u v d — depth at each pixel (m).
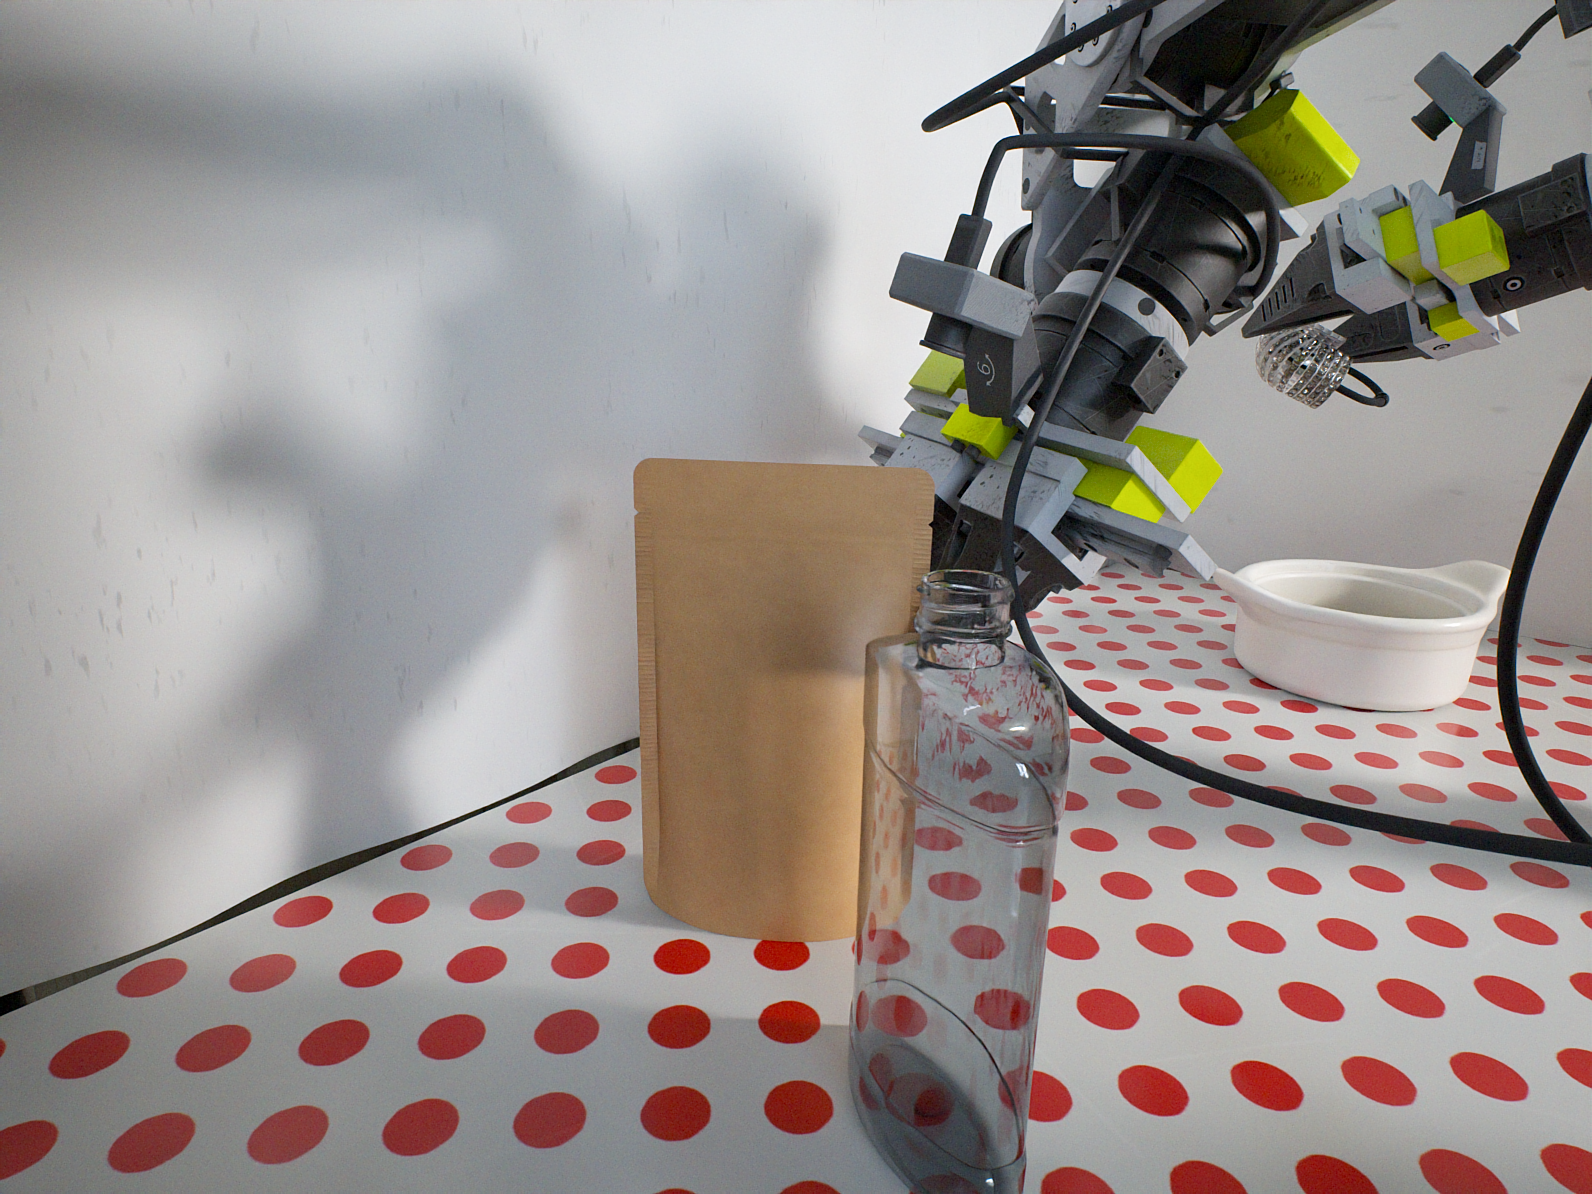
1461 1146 0.333
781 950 0.422
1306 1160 0.326
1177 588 0.965
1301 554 0.951
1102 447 0.349
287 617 0.441
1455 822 0.541
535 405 0.510
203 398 0.397
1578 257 0.461
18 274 0.341
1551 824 0.541
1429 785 0.582
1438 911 0.461
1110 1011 0.391
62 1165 0.315
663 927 0.436
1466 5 0.793
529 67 0.471
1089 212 0.438
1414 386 0.867
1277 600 0.684
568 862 0.483
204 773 0.423
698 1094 0.346
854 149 0.653
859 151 0.659
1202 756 0.611
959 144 0.741
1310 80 0.867
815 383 0.664
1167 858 0.499
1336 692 0.683
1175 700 0.695
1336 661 0.678
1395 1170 0.324
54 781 0.381
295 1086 0.346
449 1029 0.374
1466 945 0.437
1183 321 0.394
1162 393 0.380
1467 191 0.498
